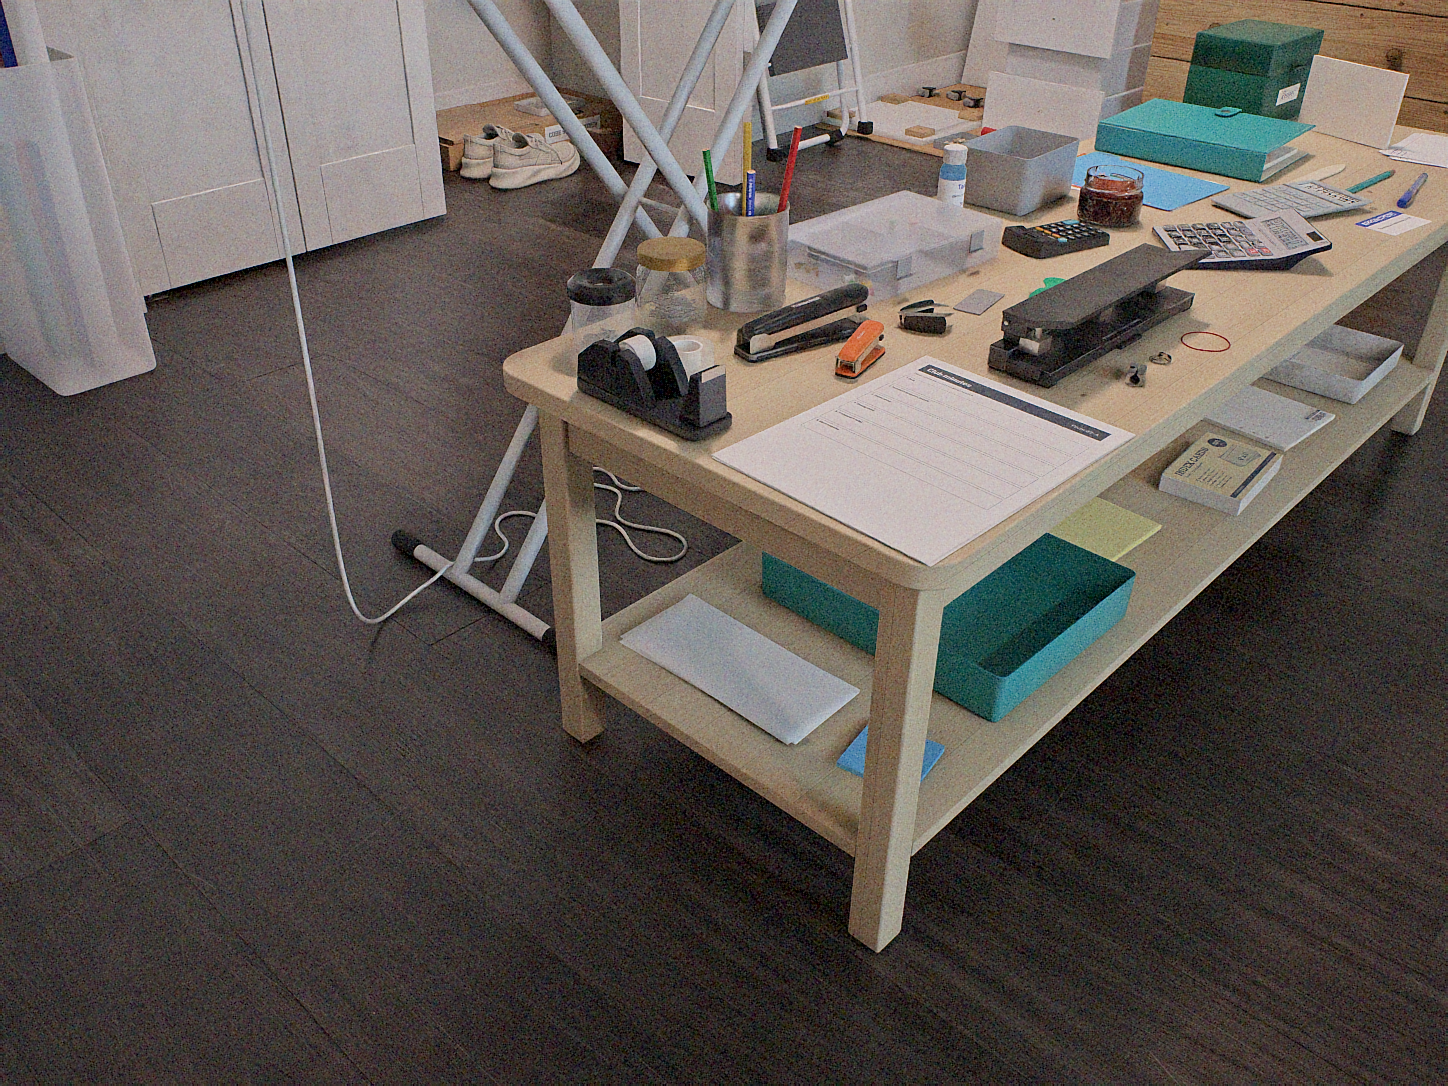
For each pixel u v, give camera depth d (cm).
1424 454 194.0
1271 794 130.5
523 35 363.2
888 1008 108.1
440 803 128.6
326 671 146.8
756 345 113.4
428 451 192.6
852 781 114.7
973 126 354.2
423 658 149.0
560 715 140.5
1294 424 174.6
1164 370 113.0
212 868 121.0
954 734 120.3
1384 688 145.4
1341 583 163.7
